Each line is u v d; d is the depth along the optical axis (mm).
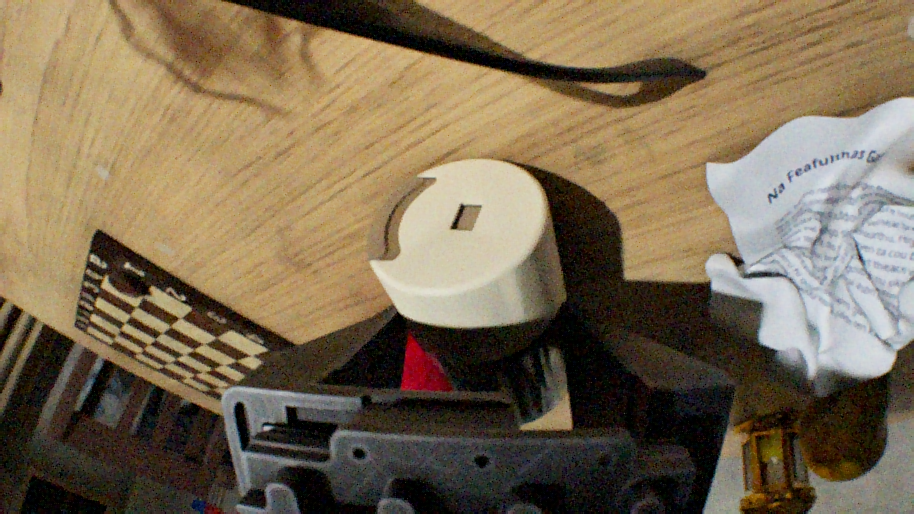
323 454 70
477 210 128
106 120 148
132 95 136
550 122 126
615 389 95
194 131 149
